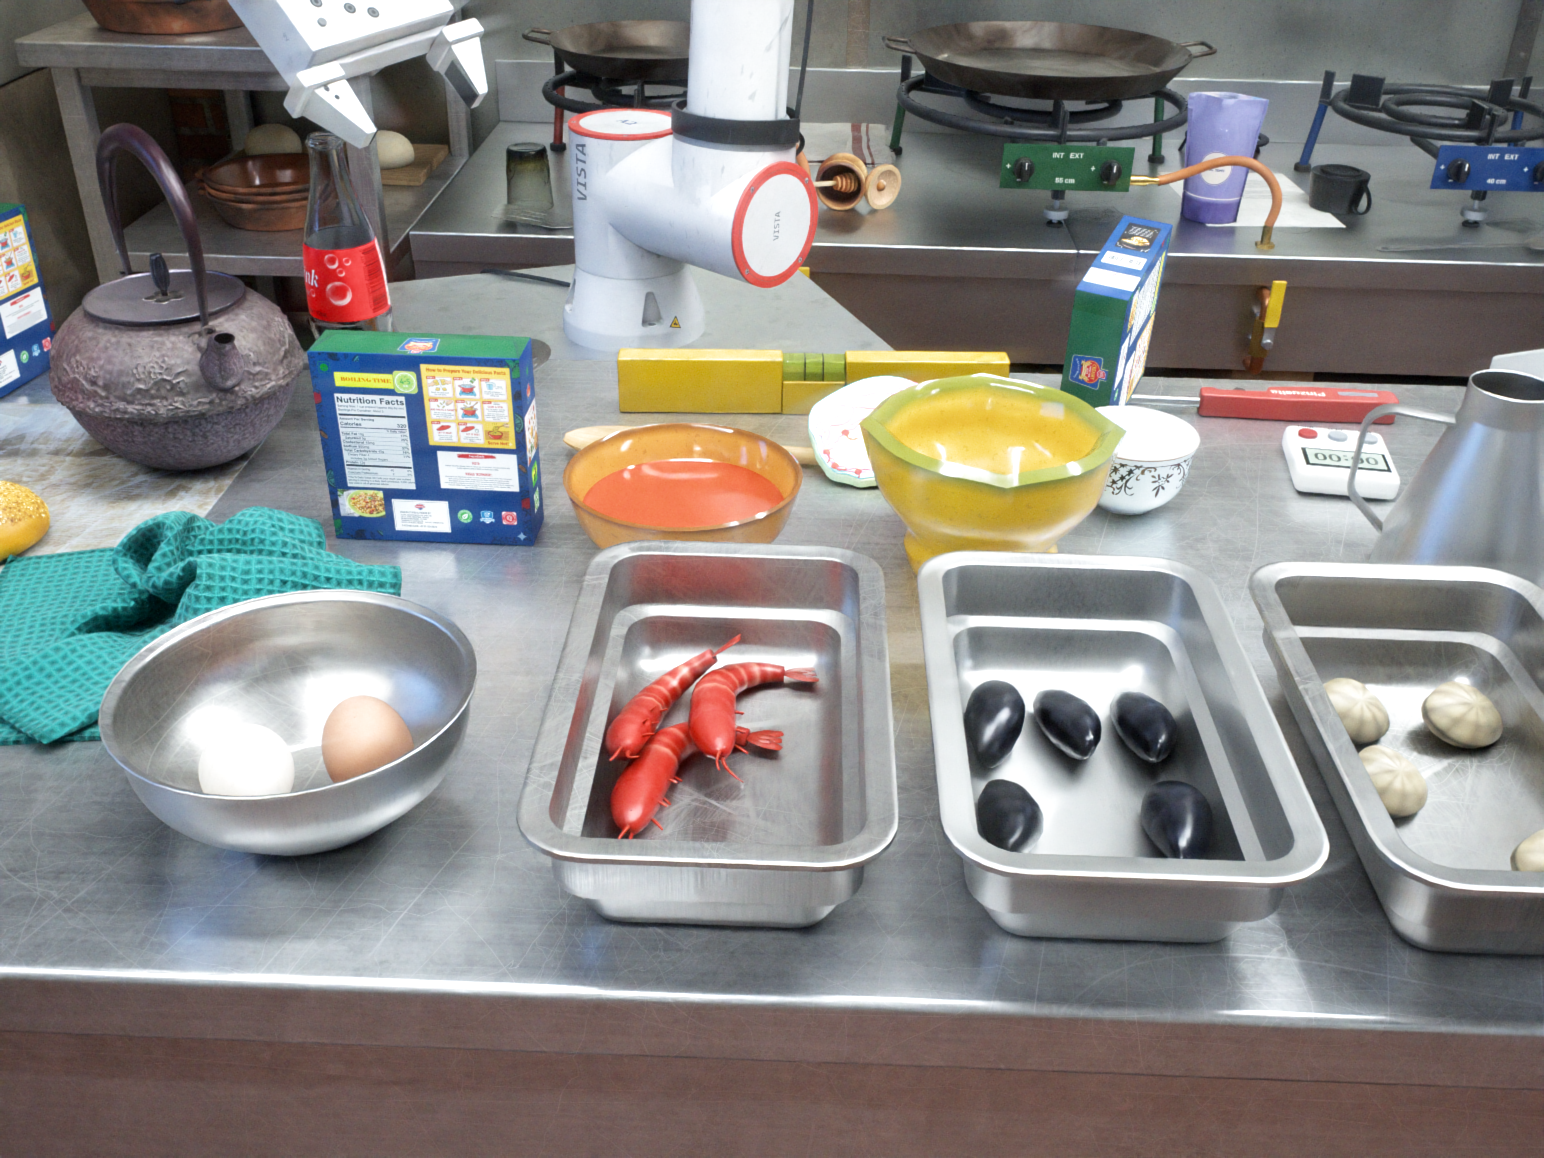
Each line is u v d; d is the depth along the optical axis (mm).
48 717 750
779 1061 628
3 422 1079
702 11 1263
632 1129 698
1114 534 965
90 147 2319
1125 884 602
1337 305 2364
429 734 732
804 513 982
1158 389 1177
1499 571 801
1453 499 860
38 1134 714
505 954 628
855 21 2868
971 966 627
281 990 614
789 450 1037
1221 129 2380
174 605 857
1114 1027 610
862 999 610
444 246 2348
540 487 949
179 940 631
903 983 618
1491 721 759
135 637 824
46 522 921
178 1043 677
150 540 837
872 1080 675
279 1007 619
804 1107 686
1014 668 817
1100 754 757
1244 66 2892
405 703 749
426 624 736
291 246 2449
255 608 739
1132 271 1015
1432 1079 620
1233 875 585
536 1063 676
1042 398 926
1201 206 2447
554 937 637
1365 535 970
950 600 807
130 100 2813
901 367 1103
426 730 735
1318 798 730
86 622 812
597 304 1458
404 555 922
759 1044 622
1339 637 808
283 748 691
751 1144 701
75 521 950
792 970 623
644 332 1459
